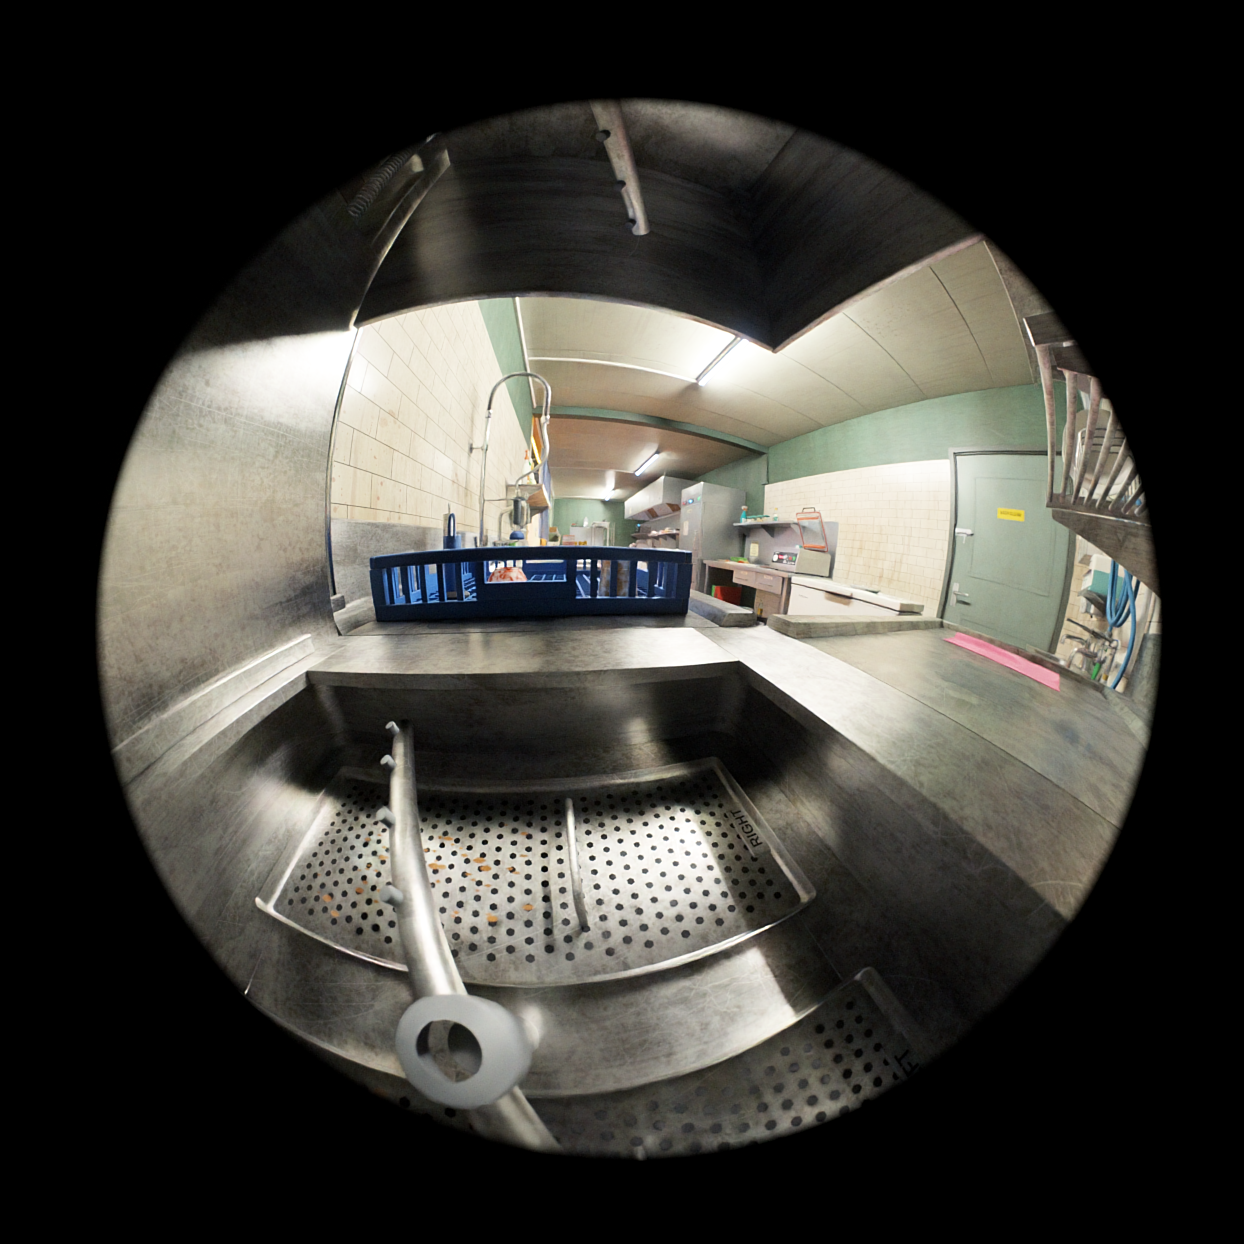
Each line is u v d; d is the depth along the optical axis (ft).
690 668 0.789
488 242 0.333
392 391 1.064
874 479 5.271
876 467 5.092
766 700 0.869
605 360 4.952
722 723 1.080
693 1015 0.172
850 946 0.221
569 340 4.079
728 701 1.046
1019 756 0.189
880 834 0.370
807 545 7.849
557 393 6.538
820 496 7.409
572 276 0.516
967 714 0.400
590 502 26.746
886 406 3.977
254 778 0.251
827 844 0.513
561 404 7.283
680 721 1.036
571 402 7.189
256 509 0.305
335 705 0.675
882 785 0.325
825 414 5.664
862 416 4.941
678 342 4.096
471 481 3.124
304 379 0.285
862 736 0.419
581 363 5.049
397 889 0.199
